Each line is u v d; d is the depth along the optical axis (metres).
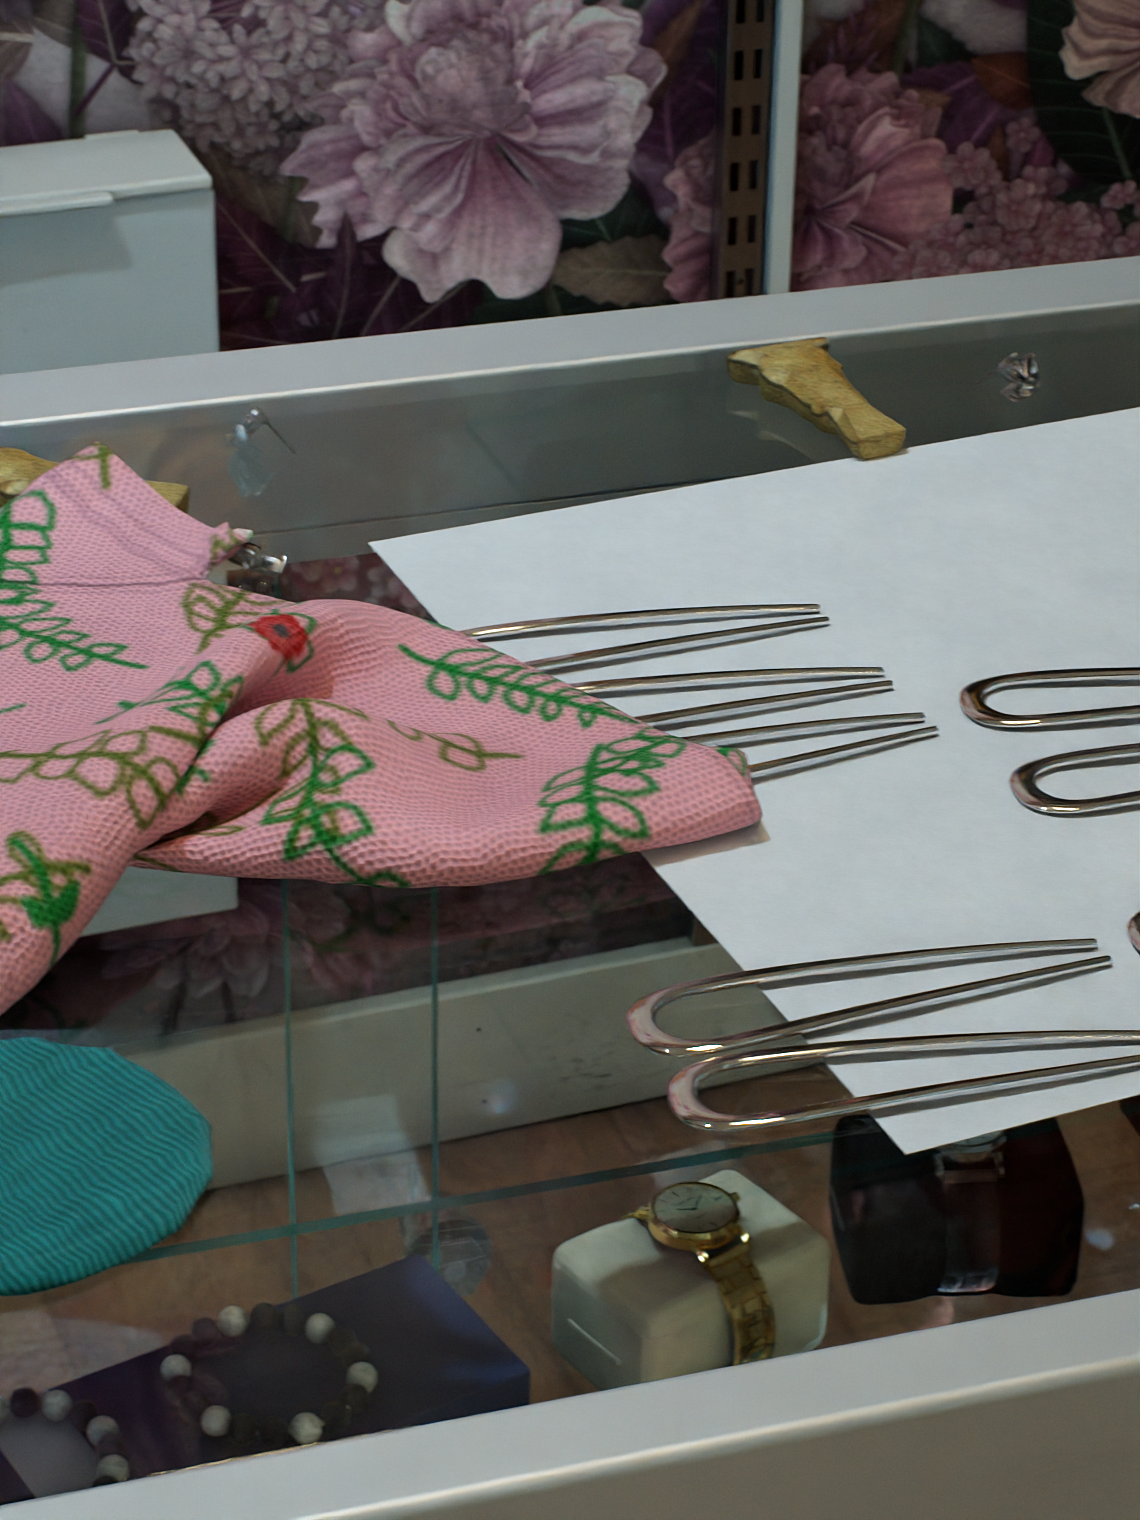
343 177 1.952
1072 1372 0.651
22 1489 0.985
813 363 1.027
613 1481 0.627
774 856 0.808
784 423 1.084
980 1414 0.646
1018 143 2.097
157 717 0.799
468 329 1.073
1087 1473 0.662
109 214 1.816
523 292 2.024
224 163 1.923
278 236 1.954
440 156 1.967
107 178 1.815
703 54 1.997
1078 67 2.088
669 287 2.057
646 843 0.801
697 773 0.810
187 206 1.829
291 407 1.032
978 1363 0.652
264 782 0.806
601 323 1.079
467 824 0.794
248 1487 0.619
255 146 1.925
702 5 1.983
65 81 1.870
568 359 1.054
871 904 0.791
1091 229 2.143
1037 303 1.099
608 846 0.797
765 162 2.038
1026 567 0.939
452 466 1.056
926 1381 0.647
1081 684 0.883
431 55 1.938
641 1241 1.074
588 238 2.023
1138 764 0.848
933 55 2.050
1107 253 2.155
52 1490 0.984
